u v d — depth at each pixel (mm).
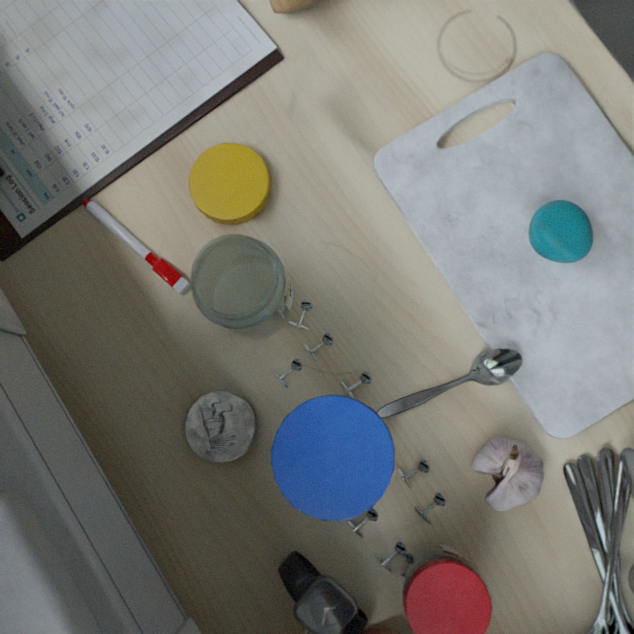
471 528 598
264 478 612
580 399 602
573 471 595
